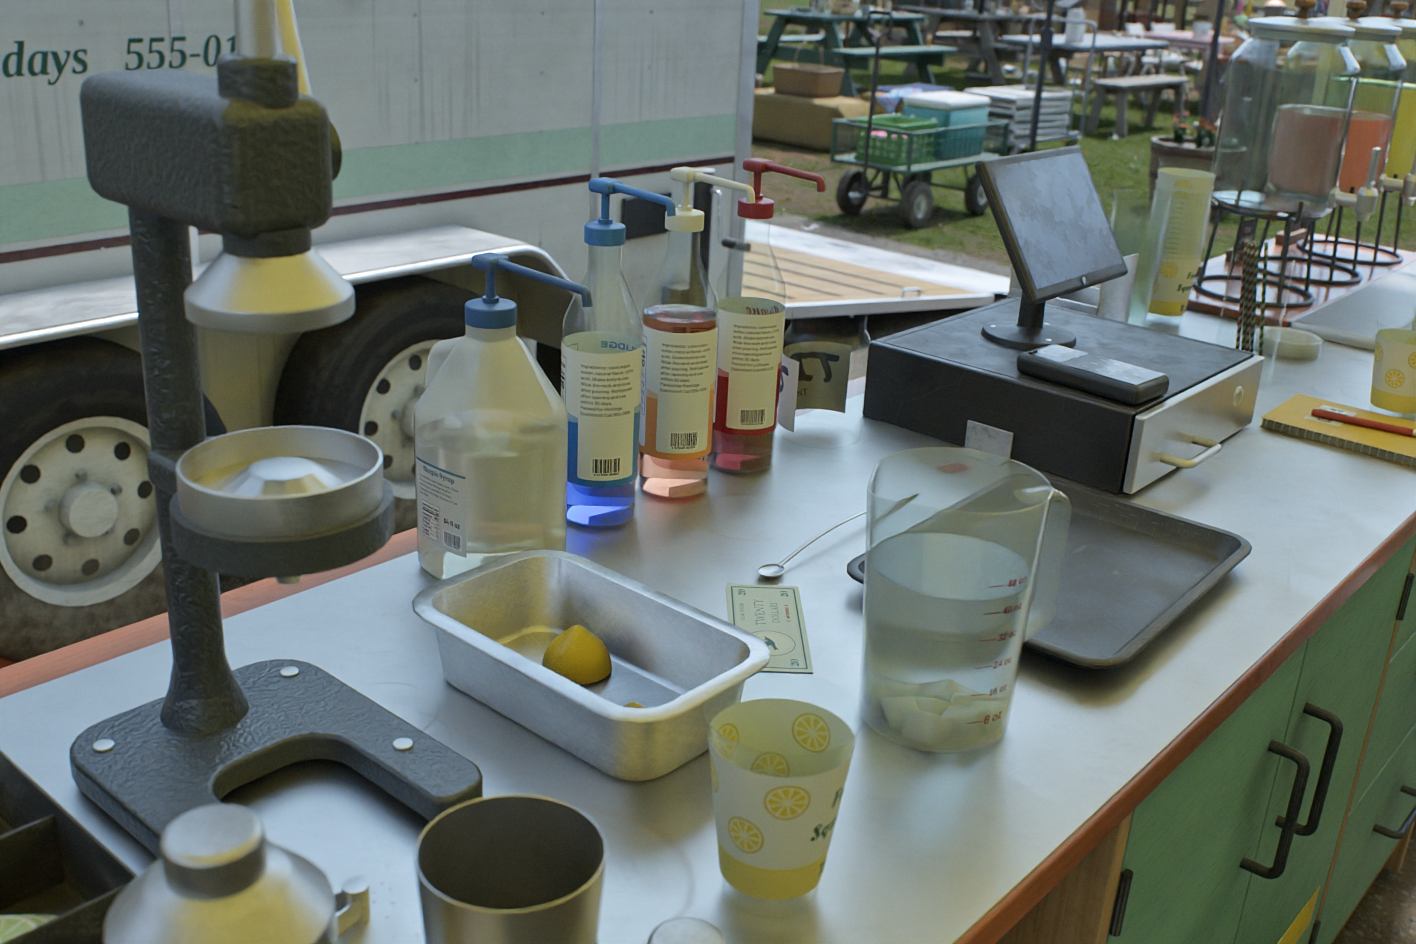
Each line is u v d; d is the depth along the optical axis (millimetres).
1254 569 1351
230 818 578
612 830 908
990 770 998
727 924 828
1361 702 1655
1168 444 1552
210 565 770
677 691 1074
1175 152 8301
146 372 857
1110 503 1444
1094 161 10429
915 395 1660
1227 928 1439
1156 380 1523
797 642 1161
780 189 8495
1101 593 1276
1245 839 1385
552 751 991
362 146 3241
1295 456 1668
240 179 716
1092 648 1174
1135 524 1424
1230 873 1377
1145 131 12264
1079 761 1015
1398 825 2197
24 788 827
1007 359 1647
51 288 2758
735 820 810
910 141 7284
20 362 2594
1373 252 2817
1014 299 1928
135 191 776
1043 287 1607
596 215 3890
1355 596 1462
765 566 1289
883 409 1696
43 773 927
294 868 590
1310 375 2002
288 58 723
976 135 7775
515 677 1000
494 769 966
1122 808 992
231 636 1119
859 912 844
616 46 3769
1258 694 1259
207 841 563
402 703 1039
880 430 1673
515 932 608
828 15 13290
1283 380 1970
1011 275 2026
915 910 849
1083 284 1673
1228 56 9015
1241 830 1360
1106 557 1352
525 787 948
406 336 3212
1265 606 1275
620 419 1316
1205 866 1289
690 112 4068
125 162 776
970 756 1014
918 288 5537
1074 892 1092
